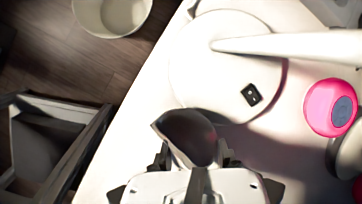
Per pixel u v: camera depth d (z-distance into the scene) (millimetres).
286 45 98
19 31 874
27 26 875
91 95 999
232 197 129
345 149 302
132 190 148
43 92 966
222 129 294
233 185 140
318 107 253
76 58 947
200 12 252
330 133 257
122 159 289
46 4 862
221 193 134
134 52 973
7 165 1037
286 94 292
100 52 954
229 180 145
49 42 911
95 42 940
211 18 237
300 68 284
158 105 275
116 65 978
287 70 283
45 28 891
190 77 251
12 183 1069
